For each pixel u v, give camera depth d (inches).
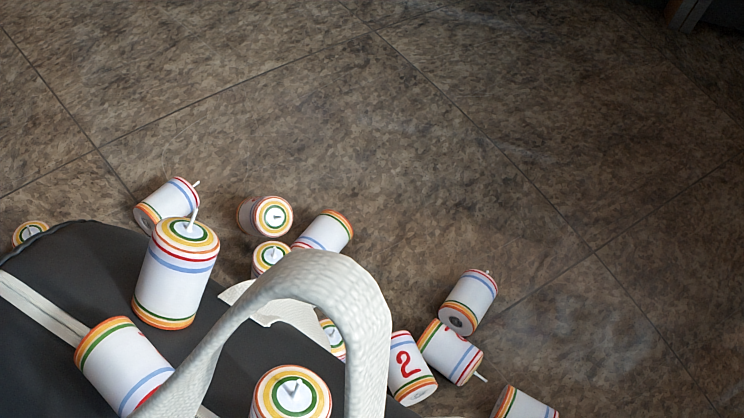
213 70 33.66
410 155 31.61
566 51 34.49
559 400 27.36
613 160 31.70
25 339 18.17
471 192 30.87
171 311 17.67
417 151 31.70
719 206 30.82
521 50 34.39
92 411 17.50
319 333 23.19
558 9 35.84
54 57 34.37
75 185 31.33
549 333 28.39
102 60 34.14
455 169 31.33
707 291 29.07
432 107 32.70
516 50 34.37
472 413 27.27
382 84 33.24
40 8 35.92
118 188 31.20
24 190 31.34
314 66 33.69
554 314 28.69
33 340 18.13
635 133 32.40
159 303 17.55
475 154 31.66
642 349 28.08
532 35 34.88
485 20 35.23
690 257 29.72
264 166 31.44
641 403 27.23
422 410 27.36
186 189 29.25
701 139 32.41
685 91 33.68
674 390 27.39
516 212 30.50
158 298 17.47
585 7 36.02
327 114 32.52
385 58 33.92
